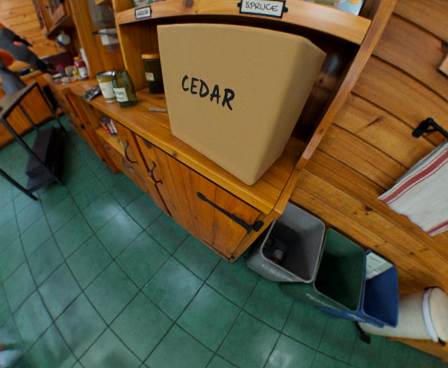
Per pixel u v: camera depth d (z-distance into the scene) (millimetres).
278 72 141
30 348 347
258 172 273
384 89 320
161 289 816
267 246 1018
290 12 173
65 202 1034
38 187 934
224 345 665
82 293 677
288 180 331
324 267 948
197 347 640
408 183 367
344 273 727
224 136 260
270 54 134
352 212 668
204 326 721
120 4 305
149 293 786
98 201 1113
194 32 163
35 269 649
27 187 882
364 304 681
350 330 729
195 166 338
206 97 229
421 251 506
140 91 579
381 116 371
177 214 813
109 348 531
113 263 848
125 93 423
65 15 404
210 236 704
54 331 476
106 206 1100
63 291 642
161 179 570
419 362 466
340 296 638
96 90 536
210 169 317
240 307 818
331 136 521
